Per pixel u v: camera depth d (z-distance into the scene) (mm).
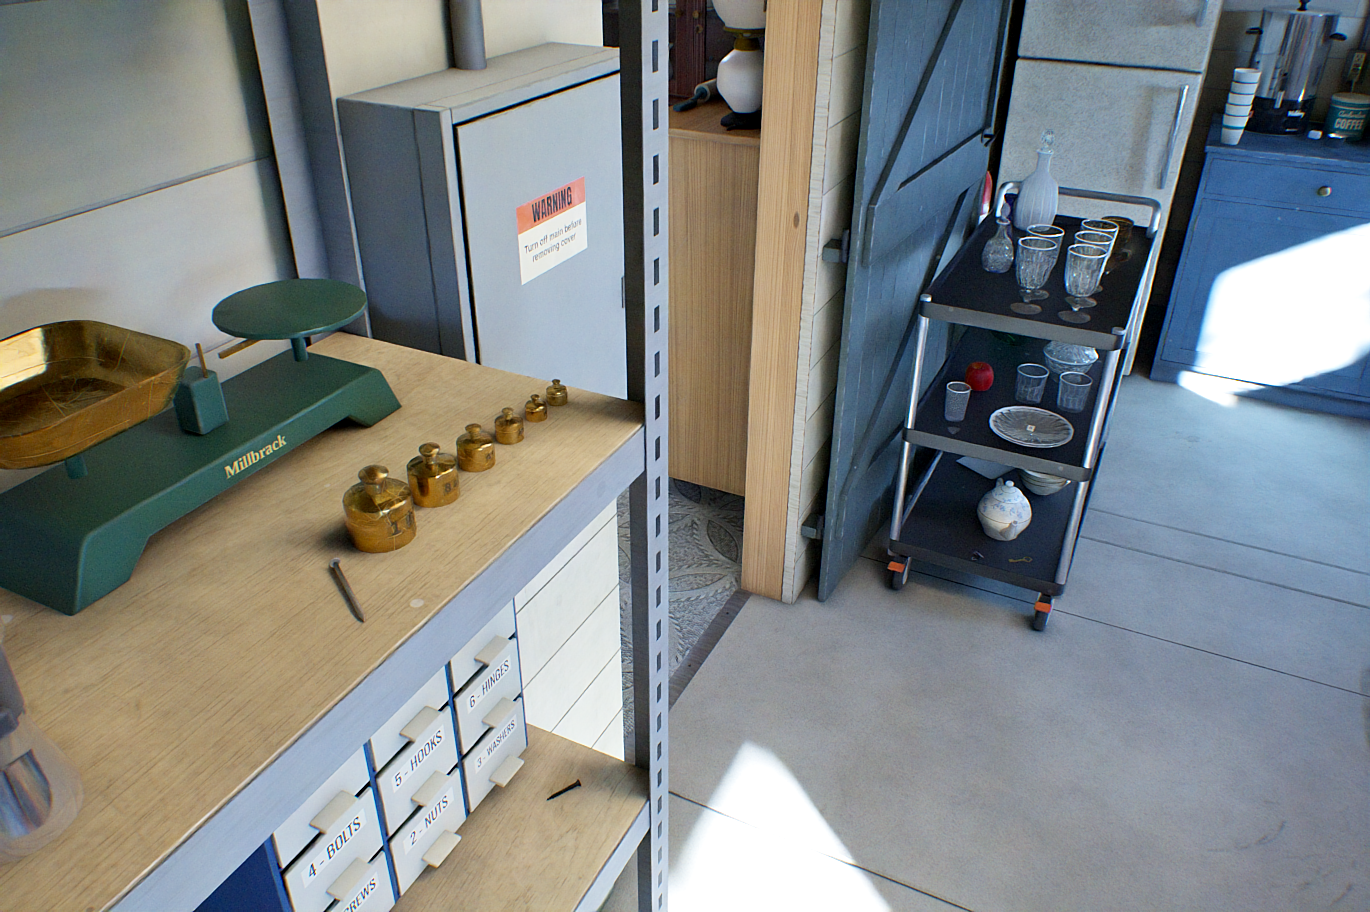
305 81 869
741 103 2618
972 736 2404
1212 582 2915
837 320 2579
